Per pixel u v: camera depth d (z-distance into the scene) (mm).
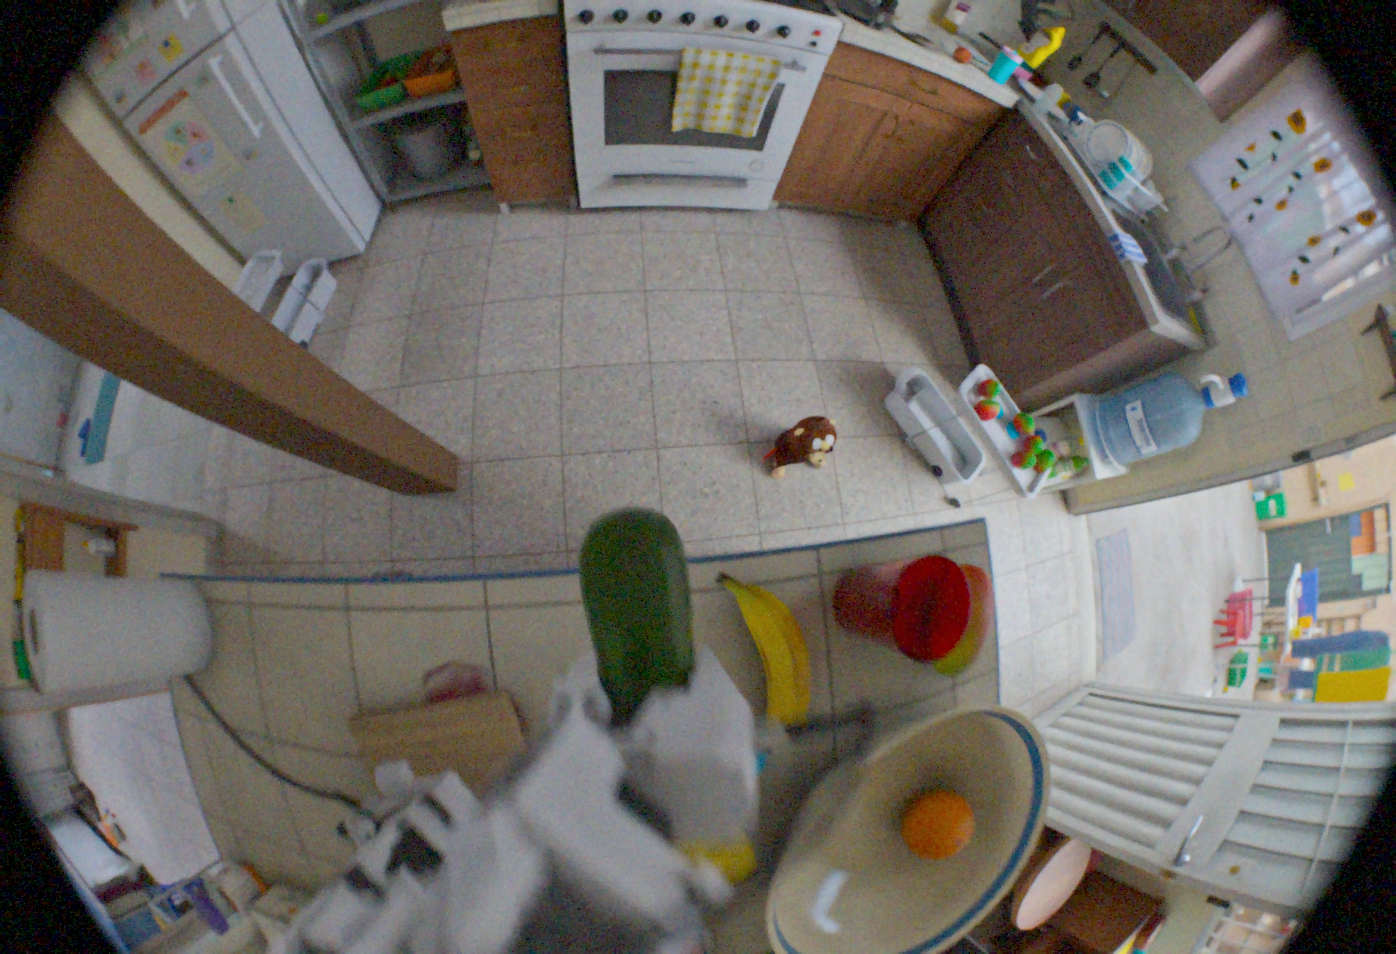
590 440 1297
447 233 1374
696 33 771
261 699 258
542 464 1260
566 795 75
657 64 852
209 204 653
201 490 998
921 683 367
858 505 1387
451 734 282
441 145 1200
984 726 306
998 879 247
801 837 72
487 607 326
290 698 268
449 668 309
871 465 1425
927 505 1431
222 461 1044
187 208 613
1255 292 514
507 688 314
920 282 1661
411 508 1166
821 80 956
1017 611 1410
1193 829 316
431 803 194
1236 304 608
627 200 1406
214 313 292
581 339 1361
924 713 361
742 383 1412
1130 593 1553
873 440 1447
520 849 59
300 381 498
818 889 283
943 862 296
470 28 632
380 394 1216
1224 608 1799
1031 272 1130
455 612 320
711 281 1482
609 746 97
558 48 778
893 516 1400
